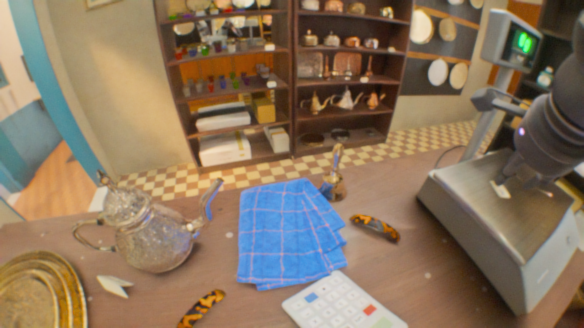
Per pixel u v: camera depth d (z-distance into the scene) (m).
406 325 0.208
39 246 0.283
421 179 0.476
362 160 1.996
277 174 1.846
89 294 0.233
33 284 0.206
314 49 1.371
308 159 2.013
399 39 1.544
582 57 0.057
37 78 0.886
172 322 0.225
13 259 0.226
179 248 0.273
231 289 0.280
